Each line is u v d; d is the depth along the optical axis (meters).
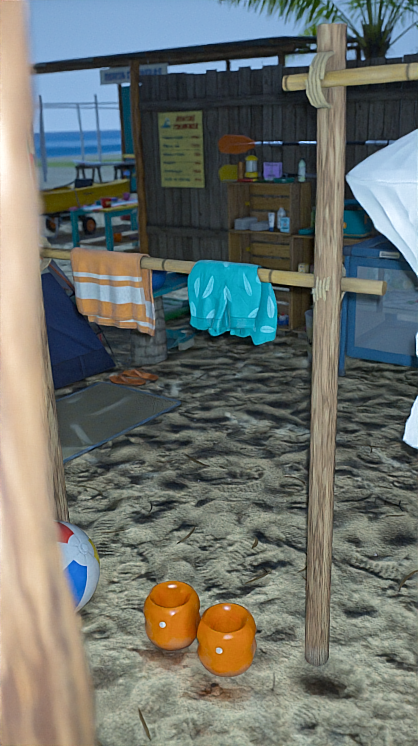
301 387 3.988
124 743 1.704
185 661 1.967
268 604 2.195
